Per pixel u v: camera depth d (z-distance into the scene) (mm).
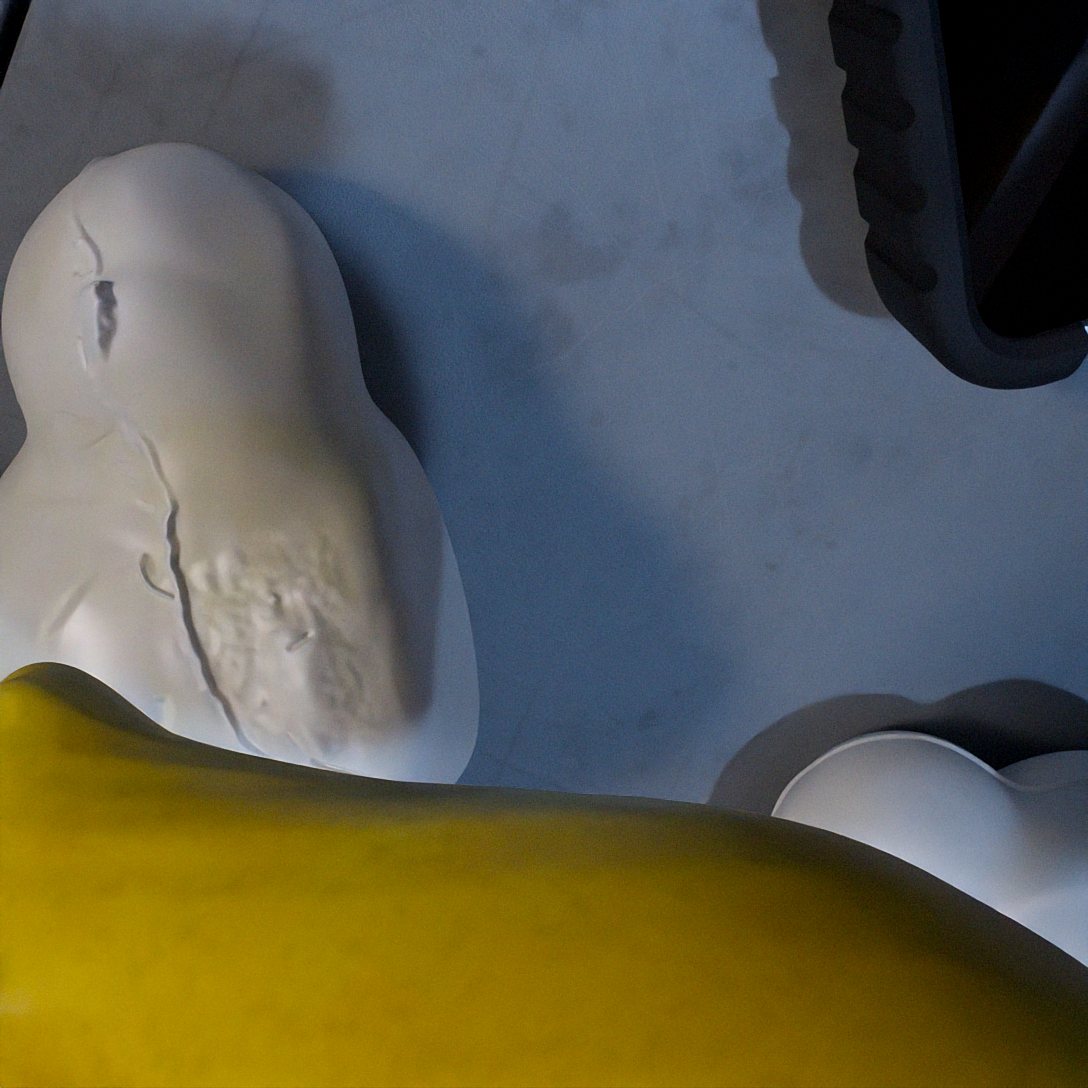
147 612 188
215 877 73
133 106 221
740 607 288
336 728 189
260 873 72
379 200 235
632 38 226
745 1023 62
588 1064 60
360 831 74
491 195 237
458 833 74
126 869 74
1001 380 223
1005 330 222
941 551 288
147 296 179
